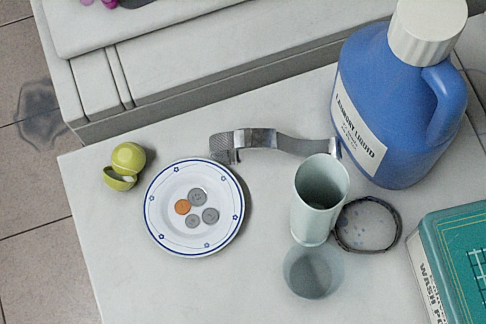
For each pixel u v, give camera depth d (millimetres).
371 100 635
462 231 649
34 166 1781
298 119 805
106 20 832
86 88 831
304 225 648
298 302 738
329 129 799
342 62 668
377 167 720
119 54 845
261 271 751
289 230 764
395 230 756
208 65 833
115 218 778
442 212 655
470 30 830
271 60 854
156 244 766
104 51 848
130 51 844
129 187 767
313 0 854
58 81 836
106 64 841
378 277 742
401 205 766
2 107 1839
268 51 835
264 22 847
